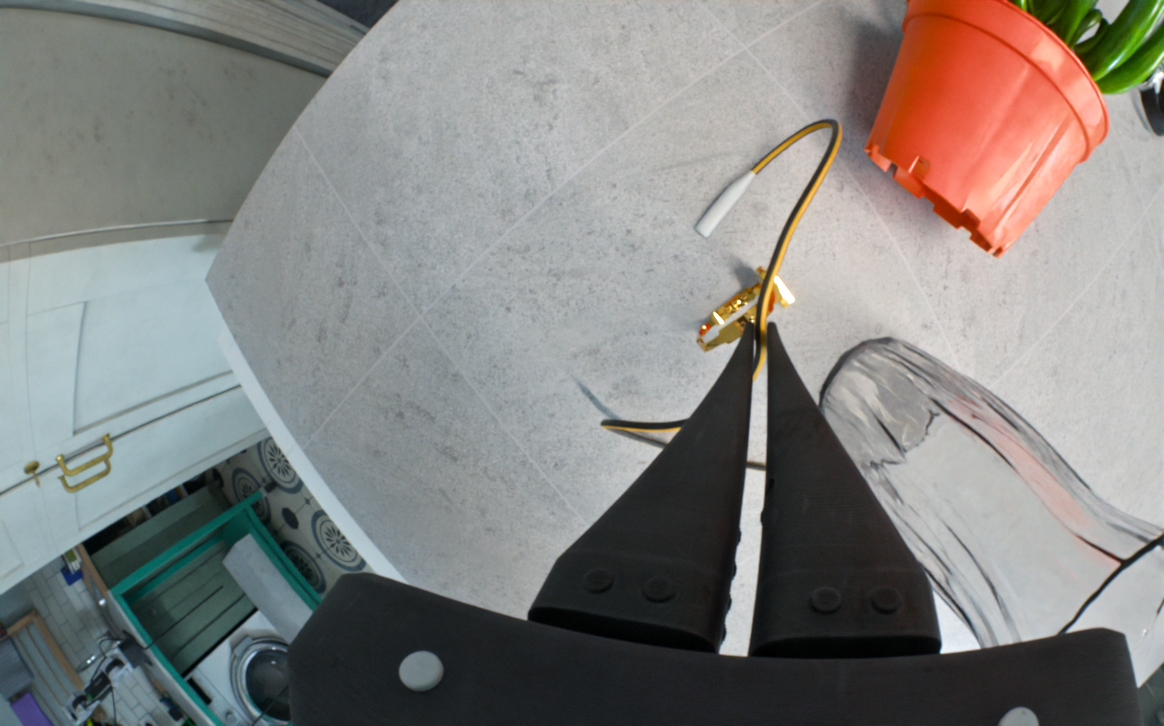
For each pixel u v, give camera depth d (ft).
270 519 5.527
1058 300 0.636
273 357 1.047
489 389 0.933
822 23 0.629
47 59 0.466
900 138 0.483
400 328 0.942
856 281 0.743
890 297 0.735
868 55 0.626
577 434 0.918
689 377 0.848
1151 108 0.356
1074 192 0.564
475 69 0.777
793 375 0.394
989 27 0.305
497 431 0.952
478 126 0.806
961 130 0.402
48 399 0.816
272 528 5.581
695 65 0.705
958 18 0.338
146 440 1.743
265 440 5.111
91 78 0.706
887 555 0.187
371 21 3.526
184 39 1.271
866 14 0.600
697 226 0.761
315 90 2.291
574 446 0.926
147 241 0.909
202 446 2.610
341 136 0.863
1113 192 0.521
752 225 0.760
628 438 0.851
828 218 0.728
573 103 0.764
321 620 0.173
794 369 0.408
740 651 0.984
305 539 5.417
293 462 1.135
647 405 0.876
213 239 1.200
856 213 0.714
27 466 0.801
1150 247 0.506
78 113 0.658
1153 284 0.524
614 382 0.878
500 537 1.021
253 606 4.948
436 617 0.175
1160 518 0.611
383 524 1.095
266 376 1.069
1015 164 0.374
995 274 0.669
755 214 0.754
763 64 0.679
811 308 0.773
